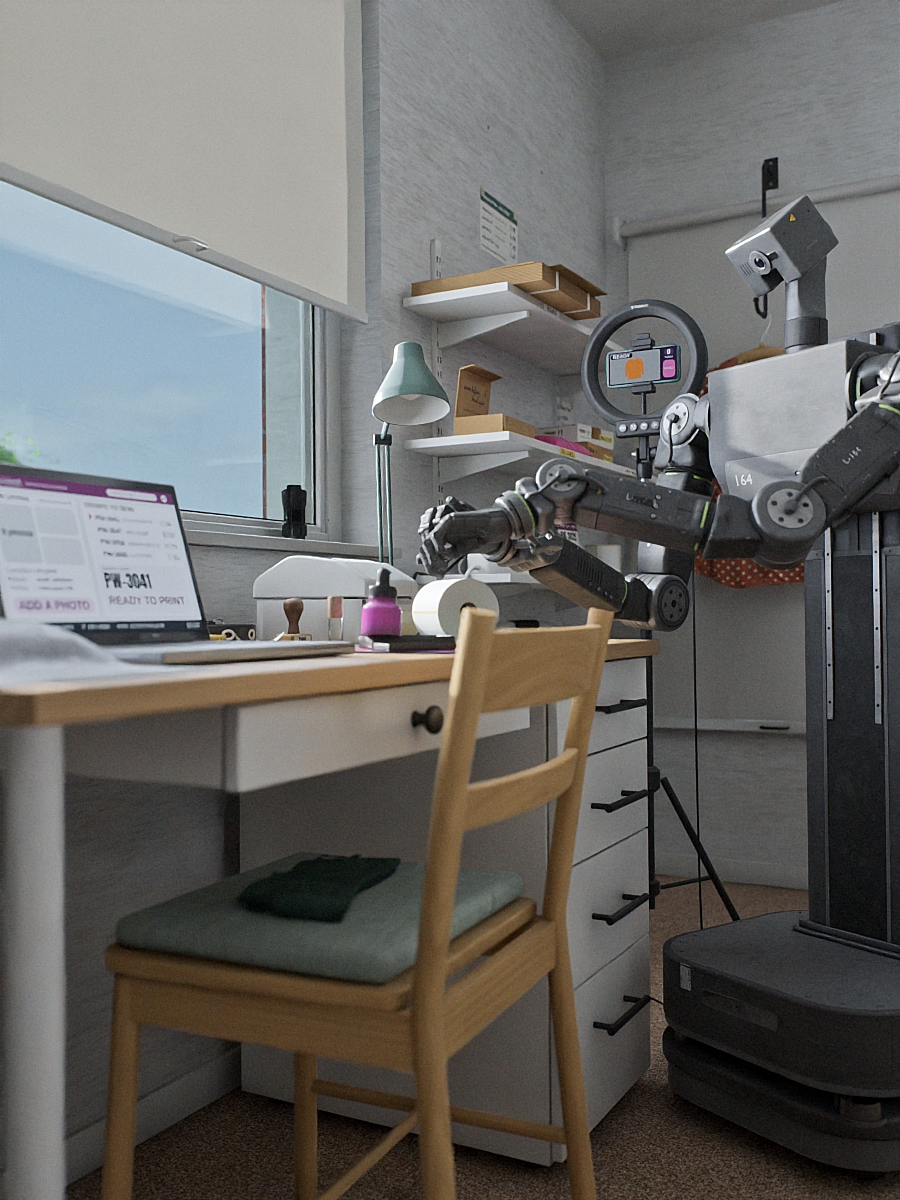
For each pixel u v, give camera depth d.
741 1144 1.669
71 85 1.645
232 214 1.959
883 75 3.100
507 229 2.870
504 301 2.348
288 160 2.103
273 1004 1.078
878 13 3.108
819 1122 1.527
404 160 2.428
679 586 1.840
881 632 1.765
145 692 0.841
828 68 3.170
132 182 1.750
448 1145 1.004
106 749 1.040
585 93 3.357
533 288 2.318
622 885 1.778
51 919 0.824
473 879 1.316
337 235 2.242
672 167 3.385
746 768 3.264
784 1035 1.571
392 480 2.366
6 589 1.169
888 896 1.753
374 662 1.123
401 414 1.832
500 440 2.272
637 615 1.802
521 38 2.964
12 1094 0.817
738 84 3.292
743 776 3.268
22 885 0.816
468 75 2.696
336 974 1.053
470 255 2.691
